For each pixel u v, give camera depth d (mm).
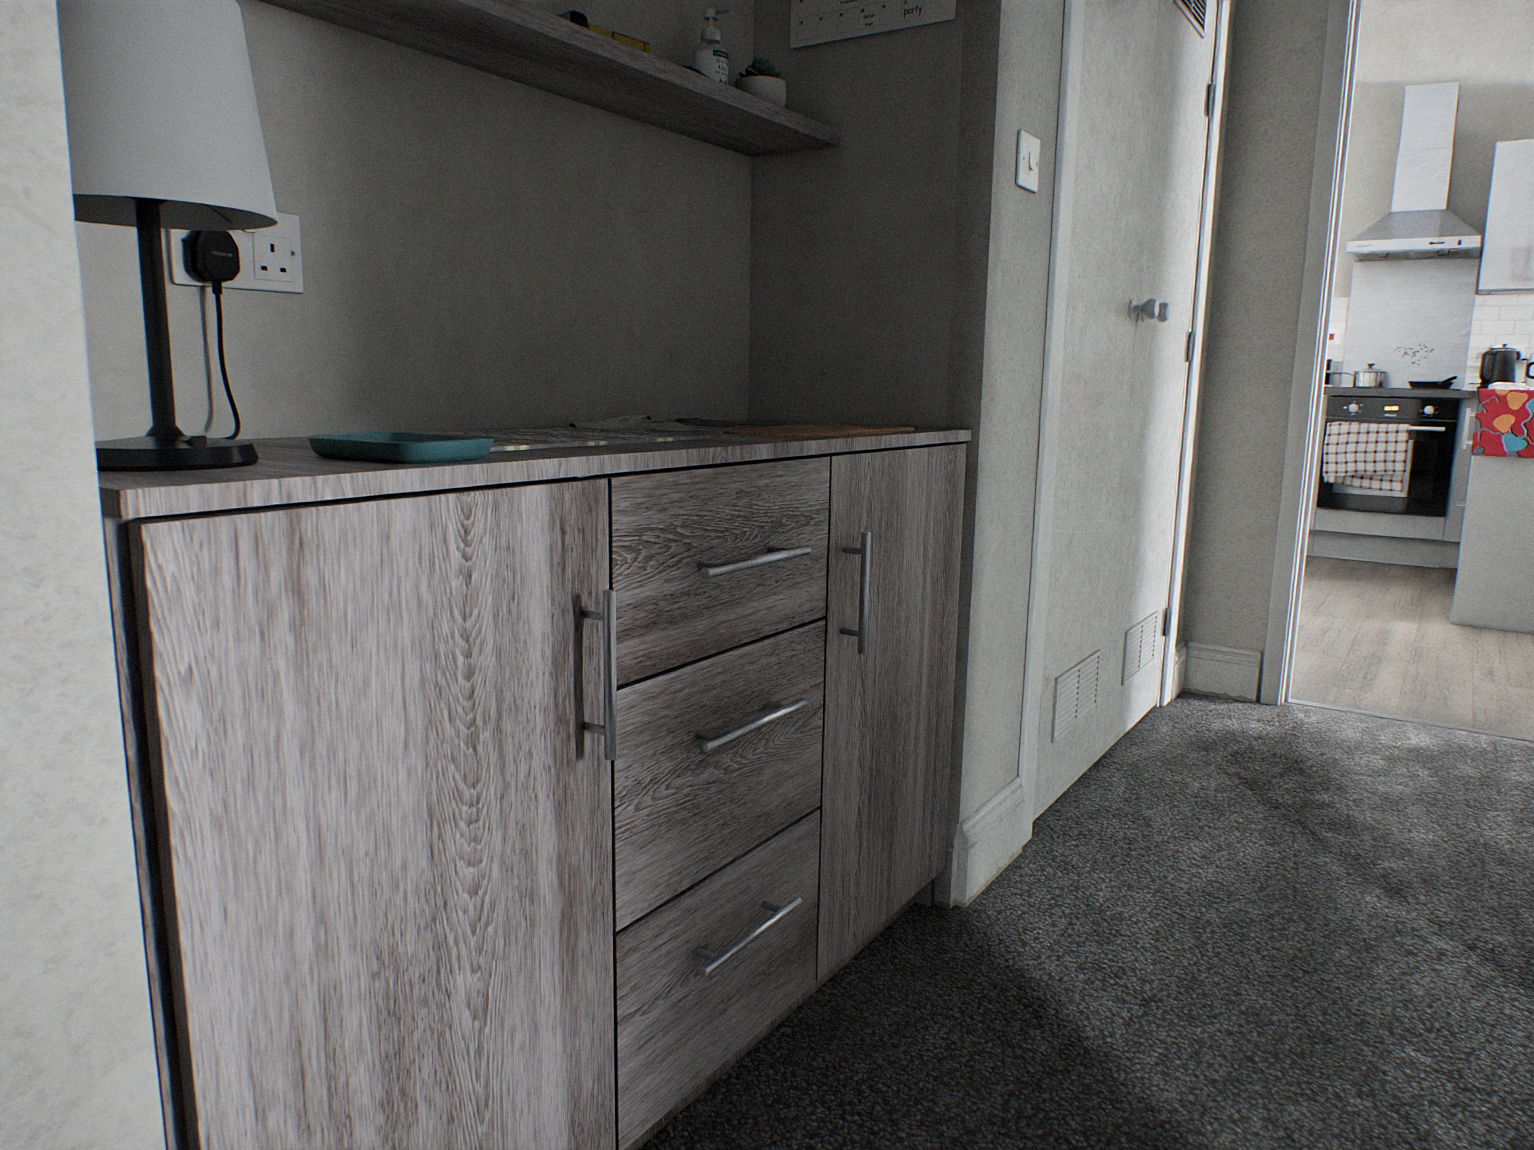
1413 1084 1378
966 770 1820
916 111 1682
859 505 1412
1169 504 2856
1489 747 2705
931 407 1740
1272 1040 1470
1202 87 2657
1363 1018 1524
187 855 694
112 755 638
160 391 789
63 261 585
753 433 1373
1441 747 2700
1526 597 3999
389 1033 851
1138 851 2068
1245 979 1622
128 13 688
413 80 1274
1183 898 1879
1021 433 1856
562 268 1514
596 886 1047
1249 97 2870
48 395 587
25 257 569
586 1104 1073
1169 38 2362
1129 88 2159
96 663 624
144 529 648
